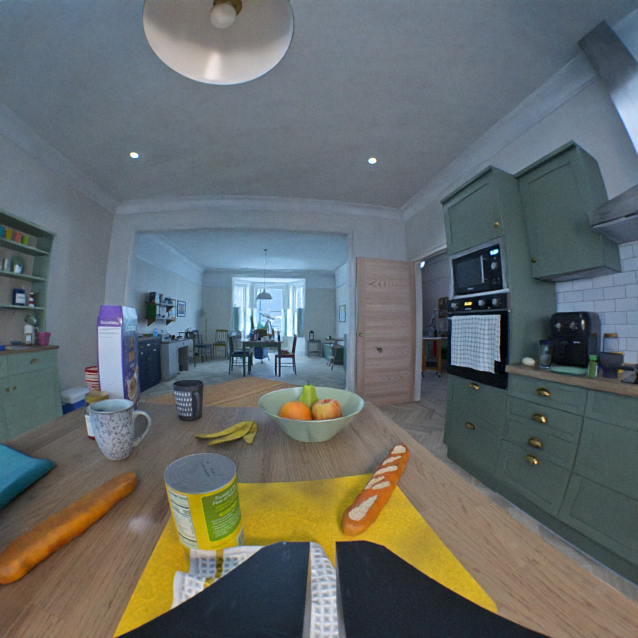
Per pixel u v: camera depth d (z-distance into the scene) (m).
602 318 0.992
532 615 0.079
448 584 0.144
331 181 2.849
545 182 1.106
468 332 1.501
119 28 0.692
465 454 1.503
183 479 0.194
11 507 0.131
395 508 0.275
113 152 1.843
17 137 1.035
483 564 0.157
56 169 1.660
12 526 0.108
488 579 0.137
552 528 0.734
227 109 1.620
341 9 0.832
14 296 1.291
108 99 1.205
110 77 1.020
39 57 0.576
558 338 1.059
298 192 3.131
